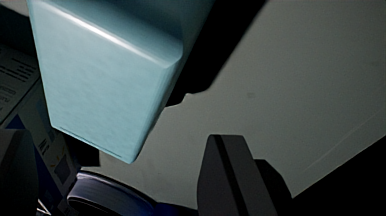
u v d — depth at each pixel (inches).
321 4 3.44
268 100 5.01
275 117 5.28
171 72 3.09
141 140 4.59
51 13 2.97
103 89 3.76
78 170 11.37
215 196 2.67
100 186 11.66
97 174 11.69
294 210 2.45
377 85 4.03
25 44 6.27
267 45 4.15
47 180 8.92
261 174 2.72
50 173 8.90
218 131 6.28
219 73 4.91
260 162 2.84
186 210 11.30
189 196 9.98
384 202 69.07
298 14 3.63
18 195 2.37
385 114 4.36
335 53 3.87
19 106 5.99
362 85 4.11
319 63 4.08
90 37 3.05
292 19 3.71
